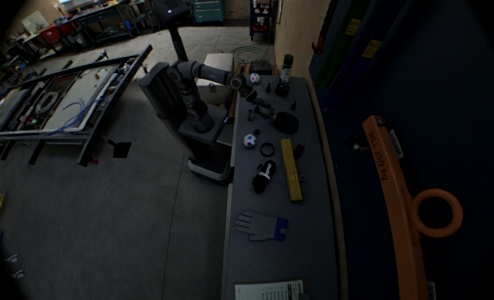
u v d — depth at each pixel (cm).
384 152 34.6
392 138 38.0
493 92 13.5
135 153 183.0
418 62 27.7
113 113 214.4
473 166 17.4
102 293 110.6
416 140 30.3
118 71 196.1
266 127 92.2
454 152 21.1
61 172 167.8
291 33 155.6
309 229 67.3
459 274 16.2
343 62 61.7
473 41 14.9
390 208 31.2
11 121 168.3
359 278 44.4
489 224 13.5
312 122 94.5
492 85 13.5
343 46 52.3
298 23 128.2
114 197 157.0
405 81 32.4
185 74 65.2
